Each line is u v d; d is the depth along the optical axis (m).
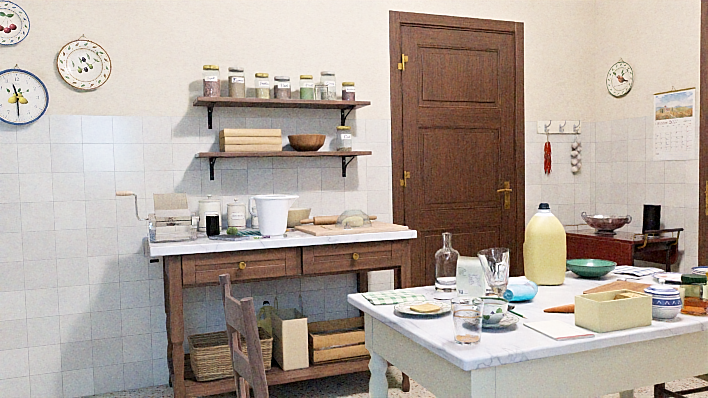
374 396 1.819
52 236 2.985
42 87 2.909
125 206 3.107
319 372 2.869
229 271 2.644
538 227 1.921
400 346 1.604
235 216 3.170
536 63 4.050
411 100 3.706
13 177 2.909
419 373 1.500
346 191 3.569
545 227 1.917
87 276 3.054
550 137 4.122
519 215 4.035
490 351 1.250
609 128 4.141
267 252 2.705
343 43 3.521
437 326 1.460
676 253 3.571
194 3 3.193
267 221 2.828
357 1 3.542
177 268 2.567
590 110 4.244
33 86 2.898
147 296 3.168
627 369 1.429
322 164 3.505
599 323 1.368
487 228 3.975
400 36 3.658
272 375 2.841
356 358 3.061
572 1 4.142
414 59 3.701
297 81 3.426
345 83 3.364
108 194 3.074
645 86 3.836
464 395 1.290
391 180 3.678
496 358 1.231
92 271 3.061
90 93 3.021
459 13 3.807
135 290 3.144
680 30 3.576
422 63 3.731
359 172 3.596
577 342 1.311
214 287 3.299
